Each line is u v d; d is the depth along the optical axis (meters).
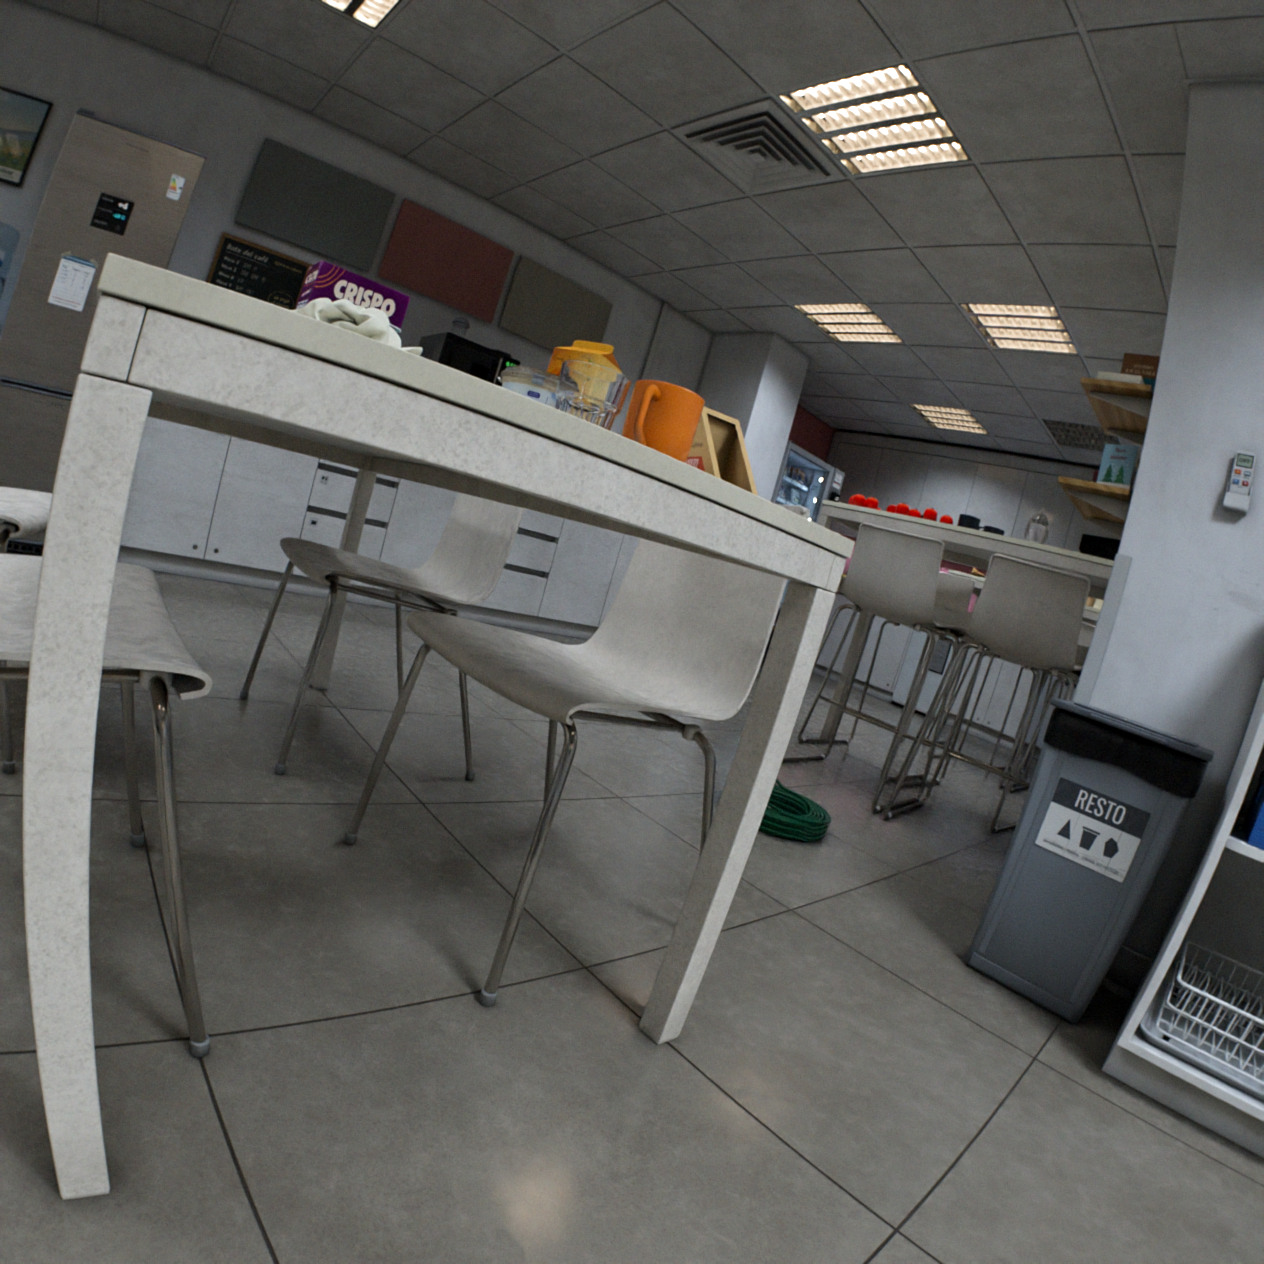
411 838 1.328
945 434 6.030
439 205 3.709
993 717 5.486
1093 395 1.694
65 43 2.160
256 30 2.299
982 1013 1.187
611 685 1.238
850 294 3.871
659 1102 0.802
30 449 2.277
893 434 6.658
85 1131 0.413
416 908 1.094
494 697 2.571
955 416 5.478
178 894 0.600
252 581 3.206
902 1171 0.743
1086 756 1.246
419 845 1.310
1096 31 1.374
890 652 6.264
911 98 2.058
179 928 0.605
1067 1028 1.174
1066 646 2.060
